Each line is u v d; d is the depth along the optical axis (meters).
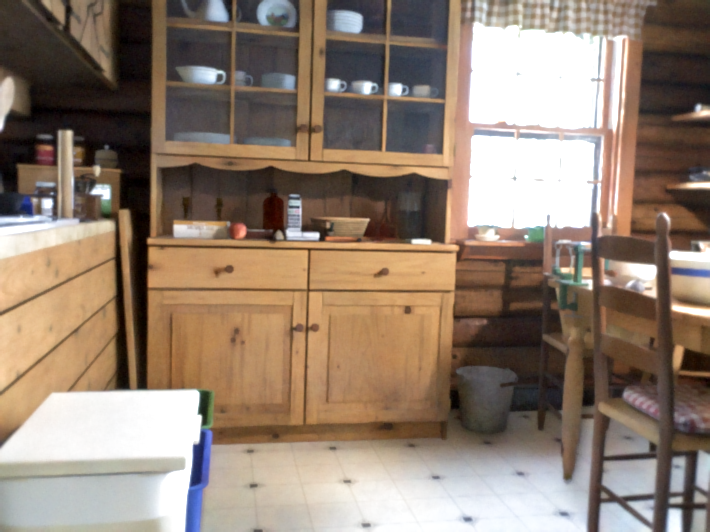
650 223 3.468
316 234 2.713
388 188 3.162
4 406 1.305
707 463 2.724
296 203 2.728
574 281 2.286
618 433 3.062
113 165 2.787
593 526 1.987
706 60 3.452
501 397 2.975
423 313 2.814
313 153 2.747
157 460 1.050
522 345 3.410
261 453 2.668
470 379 2.969
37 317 1.524
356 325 2.760
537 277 3.379
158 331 2.612
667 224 1.594
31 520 1.027
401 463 2.613
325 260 2.710
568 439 2.422
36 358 1.522
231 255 2.638
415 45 2.786
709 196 3.519
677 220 3.496
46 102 2.885
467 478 2.489
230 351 2.673
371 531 2.057
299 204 2.730
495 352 3.381
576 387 2.399
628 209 3.414
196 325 2.638
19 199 1.828
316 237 2.715
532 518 2.181
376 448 2.767
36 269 1.509
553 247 3.344
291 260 2.684
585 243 3.287
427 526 2.101
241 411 2.708
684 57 3.433
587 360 3.473
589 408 3.442
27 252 1.440
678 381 3.588
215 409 2.688
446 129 2.842
